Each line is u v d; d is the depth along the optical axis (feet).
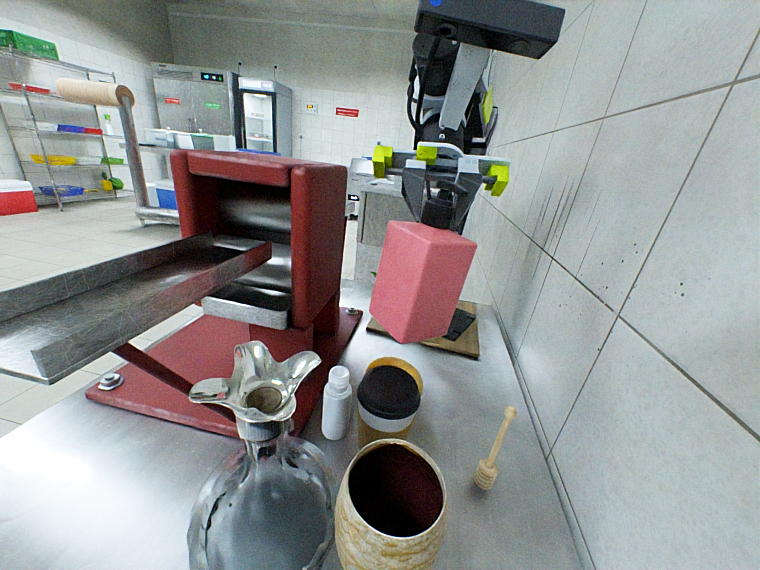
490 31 0.854
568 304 1.347
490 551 0.913
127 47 15.096
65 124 13.208
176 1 16.257
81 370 4.792
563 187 1.628
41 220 11.089
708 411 0.659
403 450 0.822
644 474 0.792
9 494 0.902
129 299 0.762
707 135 0.789
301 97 17.190
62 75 12.808
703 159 0.787
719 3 0.827
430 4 0.824
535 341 1.627
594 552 0.918
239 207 1.277
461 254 1.089
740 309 0.632
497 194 1.245
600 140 1.329
